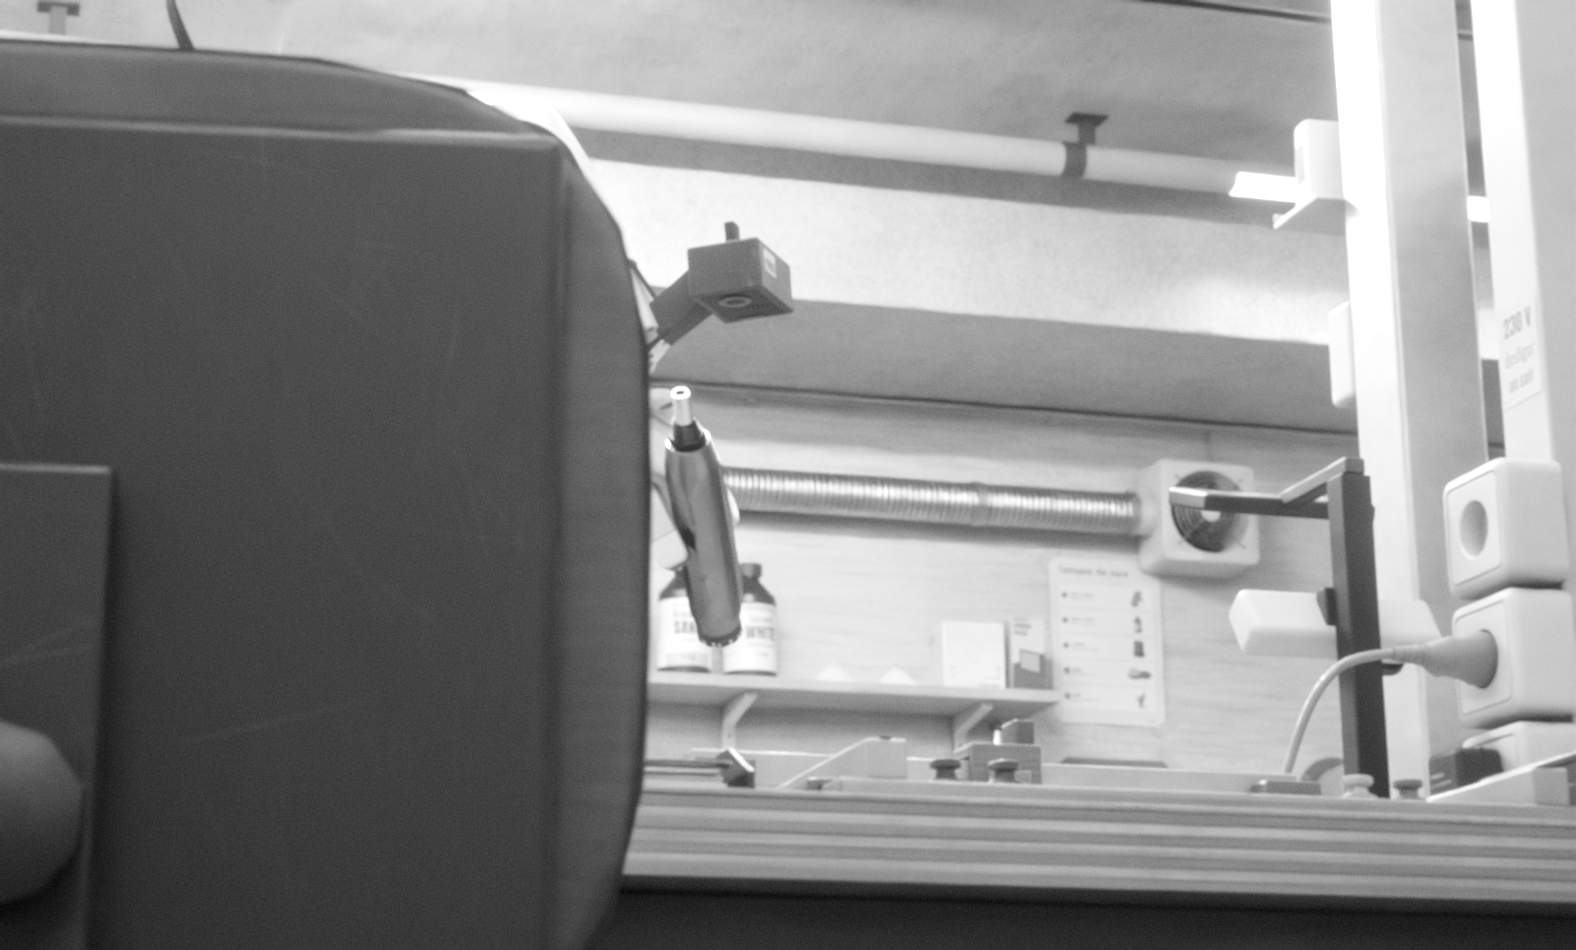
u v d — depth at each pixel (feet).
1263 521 16.966
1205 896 4.395
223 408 3.179
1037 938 4.428
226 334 3.195
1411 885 4.434
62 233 3.191
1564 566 6.221
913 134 14.571
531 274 3.260
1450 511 6.442
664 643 15.305
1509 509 6.220
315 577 3.157
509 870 3.125
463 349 3.231
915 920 4.380
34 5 13.536
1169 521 16.368
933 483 16.102
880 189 15.031
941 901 4.401
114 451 3.152
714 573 5.512
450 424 3.212
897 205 15.035
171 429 3.166
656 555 5.442
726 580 5.541
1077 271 15.235
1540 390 6.393
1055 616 16.409
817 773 4.602
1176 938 4.493
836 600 16.071
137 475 3.150
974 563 16.368
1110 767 5.571
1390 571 7.738
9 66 3.273
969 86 14.559
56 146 3.209
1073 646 16.394
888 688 15.391
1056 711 16.262
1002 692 15.572
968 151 14.647
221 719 3.112
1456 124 8.031
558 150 3.300
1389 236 7.883
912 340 15.439
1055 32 13.917
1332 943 4.567
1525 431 6.446
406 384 3.214
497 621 3.176
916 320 15.107
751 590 15.494
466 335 3.235
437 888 3.110
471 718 3.151
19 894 2.905
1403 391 7.759
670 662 15.253
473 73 14.354
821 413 16.340
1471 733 7.544
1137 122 15.041
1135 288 15.307
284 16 5.573
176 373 3.179
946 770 4.580
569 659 3.233
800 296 14.742
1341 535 6.588
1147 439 16.889
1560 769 4.691
